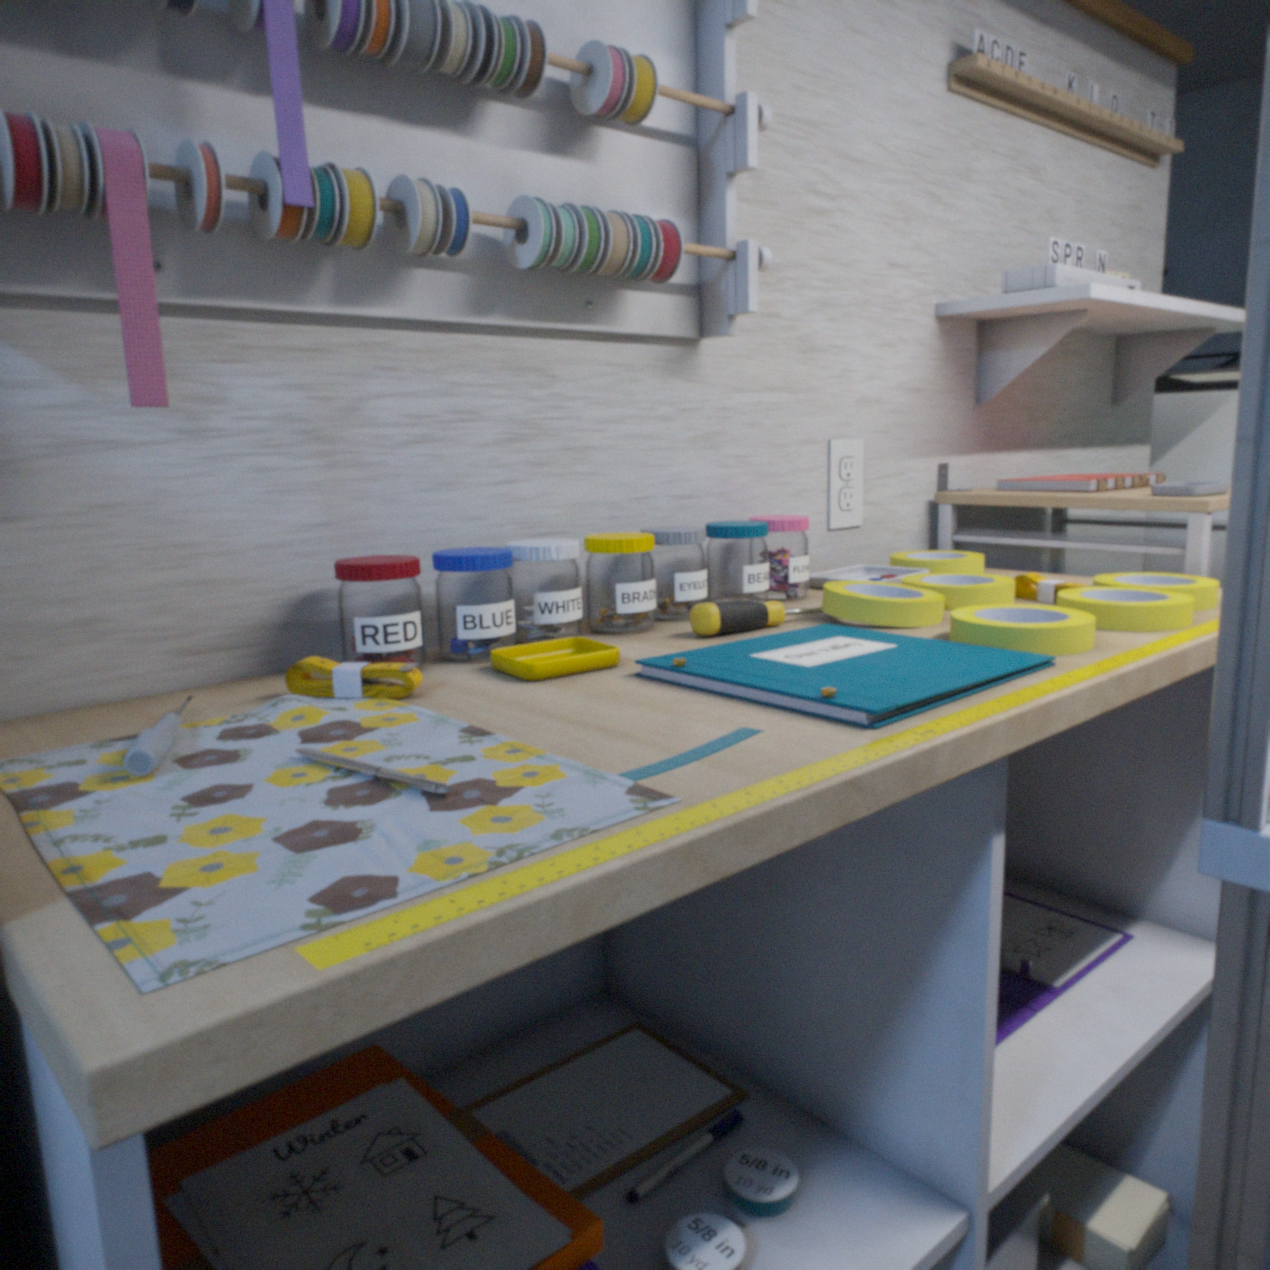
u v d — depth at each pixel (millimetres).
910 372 1385
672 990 1037
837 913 854
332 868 443
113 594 752
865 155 1264
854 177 1255
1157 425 2045
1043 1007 1067
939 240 1391
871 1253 756
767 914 917
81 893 425
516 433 971
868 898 826
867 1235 773
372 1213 649
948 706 685
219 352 780
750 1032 957
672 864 466
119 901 417
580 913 432
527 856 454
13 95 662
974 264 1456
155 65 714
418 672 750
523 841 469
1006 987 1107
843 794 550
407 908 405
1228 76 3997
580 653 871
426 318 879
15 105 663
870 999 840
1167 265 4339
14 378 693
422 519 915
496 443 957
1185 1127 1257
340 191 746
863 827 819
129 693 768
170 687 787
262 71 763
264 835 484
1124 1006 1070
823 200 1222
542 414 988
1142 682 802
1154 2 3282
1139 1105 1297
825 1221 788
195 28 728
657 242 949
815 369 1252
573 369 1006
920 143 1335
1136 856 1253
